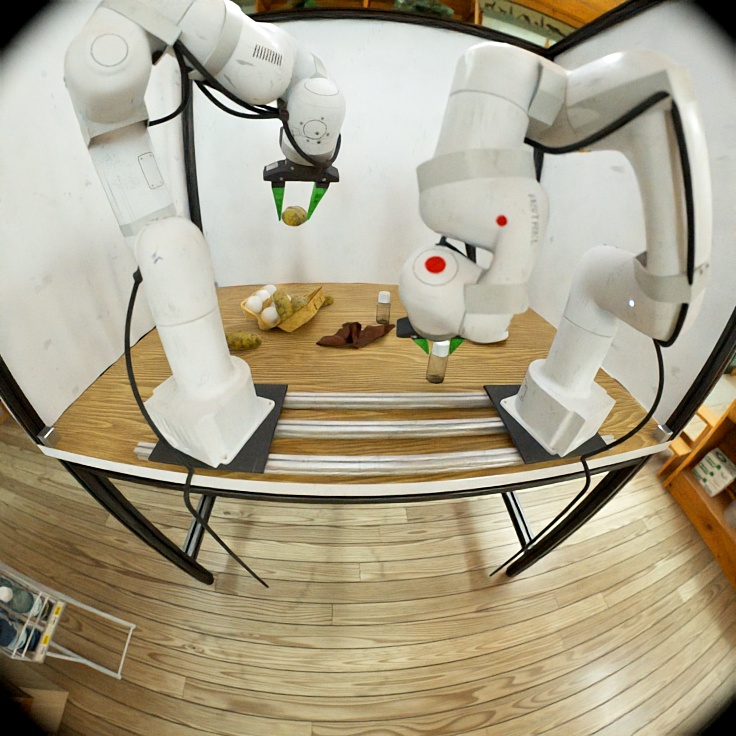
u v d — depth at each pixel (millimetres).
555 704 437
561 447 337
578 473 405
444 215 220
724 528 668
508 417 409
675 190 108
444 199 210
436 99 660
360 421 402
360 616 766
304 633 698
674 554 775
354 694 538
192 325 259
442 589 851
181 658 536
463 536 1038
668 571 719
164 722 342
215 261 933
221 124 657
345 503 381
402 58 573
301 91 226
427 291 248
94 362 463
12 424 1166
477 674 577
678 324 166
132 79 110
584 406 319
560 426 328
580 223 642
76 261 378
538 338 725
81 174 331
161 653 528
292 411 441
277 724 430
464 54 145
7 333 242
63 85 199
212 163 730
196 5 98
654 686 362
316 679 570
